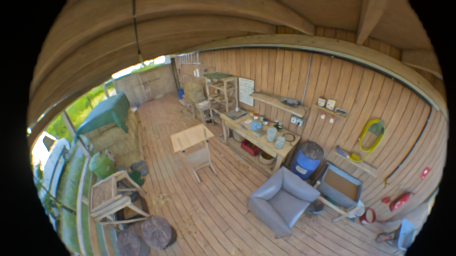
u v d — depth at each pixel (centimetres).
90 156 125.8
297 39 124.5
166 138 329.4
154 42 100.6
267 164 226.4
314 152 151.1
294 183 140.2
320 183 138.3
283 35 135.3
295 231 131.1
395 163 68.1
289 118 197.9
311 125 169.5
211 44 261.9
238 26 104.3
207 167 247.4
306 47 121.9
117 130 174.8
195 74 411.5
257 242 125.3
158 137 333.4
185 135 177.3
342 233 102.7
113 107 161.0
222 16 87.9
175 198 184.0
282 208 128.9
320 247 97.7
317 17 68.9
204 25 83.1
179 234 130.3
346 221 117.2
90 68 58.5
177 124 390.8
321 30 98.2
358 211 115.4
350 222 112.4
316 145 162.6
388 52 47.0
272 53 167.4
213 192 199.7
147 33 57.7
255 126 214.3
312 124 167.5
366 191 111.6
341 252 75.5
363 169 103.8
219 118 355.5
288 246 113.1
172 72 653.7
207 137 165.9
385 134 79.6
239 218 159.7
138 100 573.5
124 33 45.7
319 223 132.2
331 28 87.7
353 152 122.8
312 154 148.9
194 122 397.2
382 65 58.7
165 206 167.8
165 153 279.1
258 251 113.2
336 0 29.1
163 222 119.8
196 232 137.1
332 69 112.9
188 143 157.1
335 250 83.4
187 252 107.5
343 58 96.8
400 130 59.6
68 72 22.9
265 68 191.0
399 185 58.0
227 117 251.2
